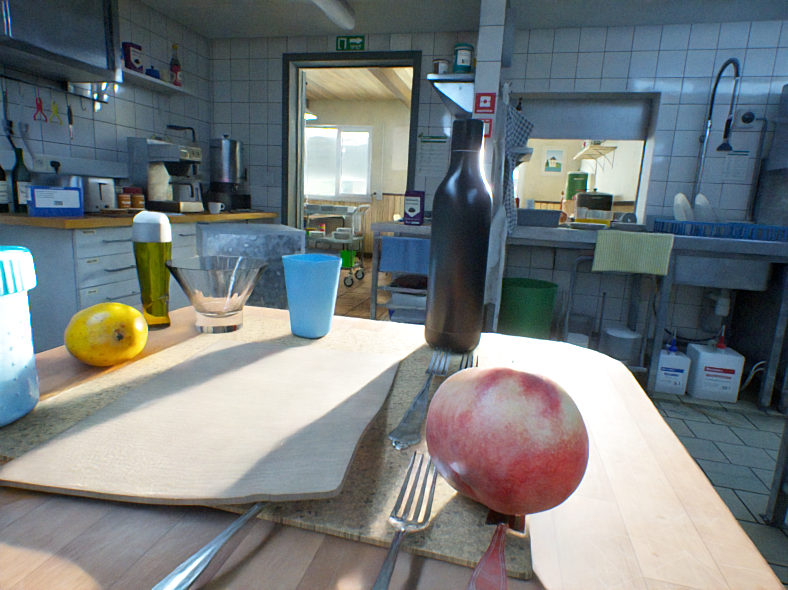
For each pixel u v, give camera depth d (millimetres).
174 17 3242
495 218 2386
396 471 309
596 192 4388
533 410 241
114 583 217
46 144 2479
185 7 3051
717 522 282
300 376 450
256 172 3744
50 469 286
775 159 2746
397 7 2866
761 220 2883
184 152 2829
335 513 265
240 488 264
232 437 330
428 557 242
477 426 245
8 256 324
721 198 2994
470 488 259
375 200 7850
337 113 7767
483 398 252
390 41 3331
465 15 2934
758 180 2918
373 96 7316
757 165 2902
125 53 2815
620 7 2706
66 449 308
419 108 3357
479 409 249
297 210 3858
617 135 3300
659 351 2615
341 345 562
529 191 7236
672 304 3164
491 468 238
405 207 2535
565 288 3314
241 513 266
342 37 3406
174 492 267
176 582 206
